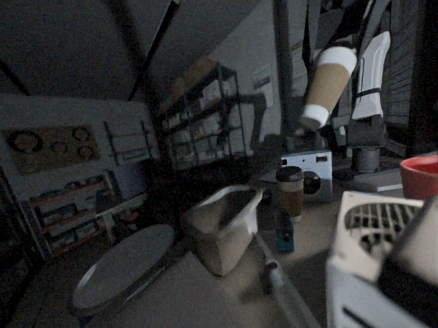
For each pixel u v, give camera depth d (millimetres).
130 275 544
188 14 1539
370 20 184
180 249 304
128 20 1441
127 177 1066
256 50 1748
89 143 2718
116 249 726
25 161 2137
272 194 447
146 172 1186
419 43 393
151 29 1608
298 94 1535
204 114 2357
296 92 1544
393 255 85
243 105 2071
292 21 1422
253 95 1919
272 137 1865
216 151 2116
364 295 101
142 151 3404
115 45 1702
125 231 2028
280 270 191
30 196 2192
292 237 225
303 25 1368
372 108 355
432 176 181
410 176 205
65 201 2485
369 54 366
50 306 1404
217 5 1519
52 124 2380
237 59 1964
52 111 2382
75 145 2566
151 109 3740
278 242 235
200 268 125
